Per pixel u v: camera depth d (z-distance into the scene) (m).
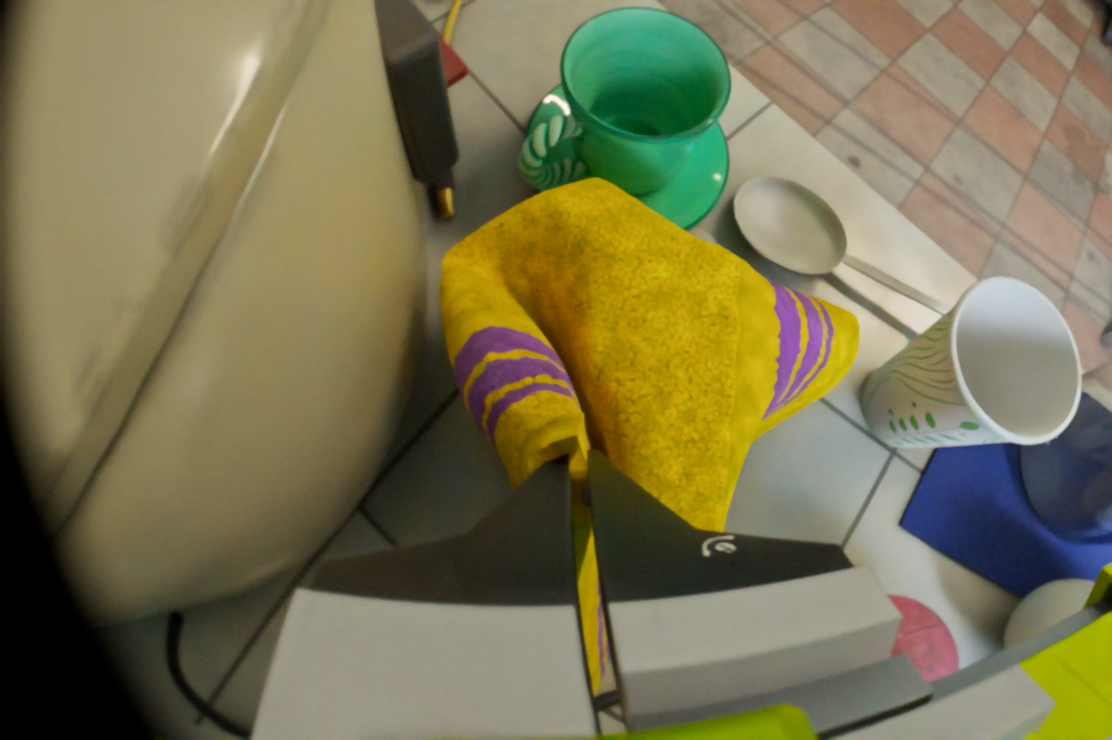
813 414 0.291
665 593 0.059
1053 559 0.311
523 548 0.059
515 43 0.296
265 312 0.064
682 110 0.301
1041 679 0.062
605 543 0.067
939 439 0.258
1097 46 2.854
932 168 1.653
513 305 0.160
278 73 0.060
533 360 0.126
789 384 0.210
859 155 1.525
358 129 0.100
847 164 1.485
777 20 1.626
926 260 0.389
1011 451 0.339
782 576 0.069
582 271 0.177
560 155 0.273
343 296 0.099
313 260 0.082
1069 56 2.580
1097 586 0.088
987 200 1.713
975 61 2.087
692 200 0.302
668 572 0.063
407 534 0.154
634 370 0.165
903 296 0.363
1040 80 2.289
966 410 0.223
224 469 0.052
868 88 1.683
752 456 0.261
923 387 0.246
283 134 0.069
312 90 0.077
